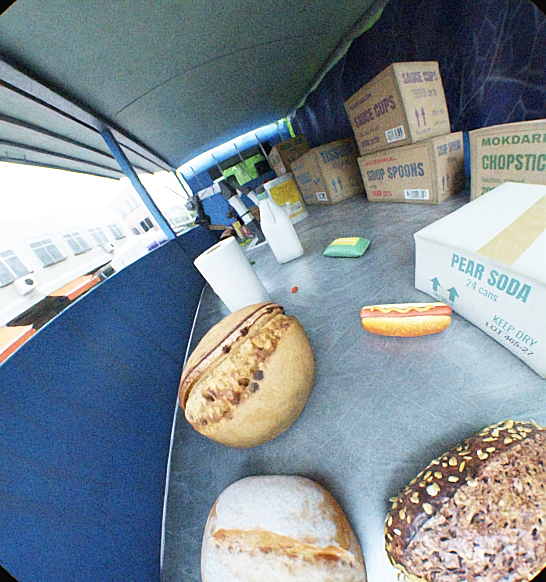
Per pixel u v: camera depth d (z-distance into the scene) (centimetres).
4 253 311.3
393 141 51.4
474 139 28.7
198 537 11.8
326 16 35.4
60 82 19.8
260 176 192.2
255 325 24.5
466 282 18.0
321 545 6.4
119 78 33.3
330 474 15.1
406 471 11.8
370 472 13.4
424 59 33.7
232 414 17.7
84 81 25.3
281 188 101.4
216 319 58.2
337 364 27.3
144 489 15.5
